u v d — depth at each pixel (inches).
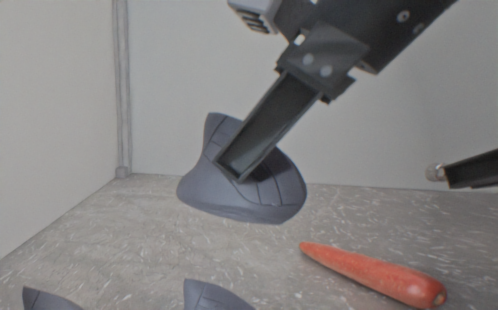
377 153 29.05
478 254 19.15
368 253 19.85
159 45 34.06
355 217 24.46
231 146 9.51
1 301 18.01
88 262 21.21
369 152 29.26
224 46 31.55
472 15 24.54
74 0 27.50
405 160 28.41
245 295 16.98
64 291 18.47
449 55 25.54
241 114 32.74
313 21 8.15
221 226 24.64
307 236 22.28
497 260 18.55
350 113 28.99
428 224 22.76
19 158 23.13
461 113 26.21
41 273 20.38
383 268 16.03
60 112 27.16
